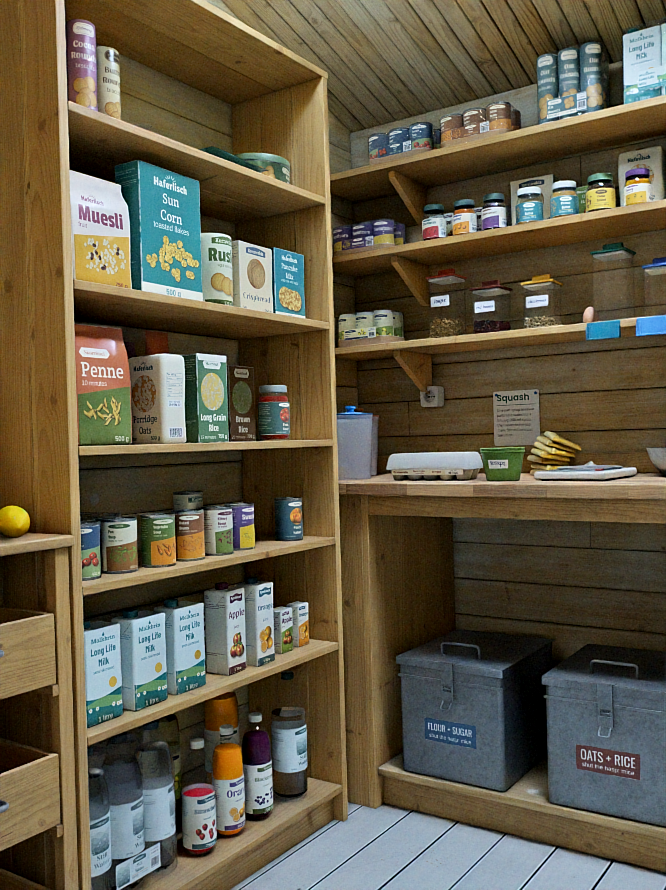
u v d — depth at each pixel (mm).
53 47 1582
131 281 1805
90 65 1728
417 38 2490
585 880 1968
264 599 2094
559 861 2059
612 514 2000
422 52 2550
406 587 2541
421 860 2083
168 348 2096
